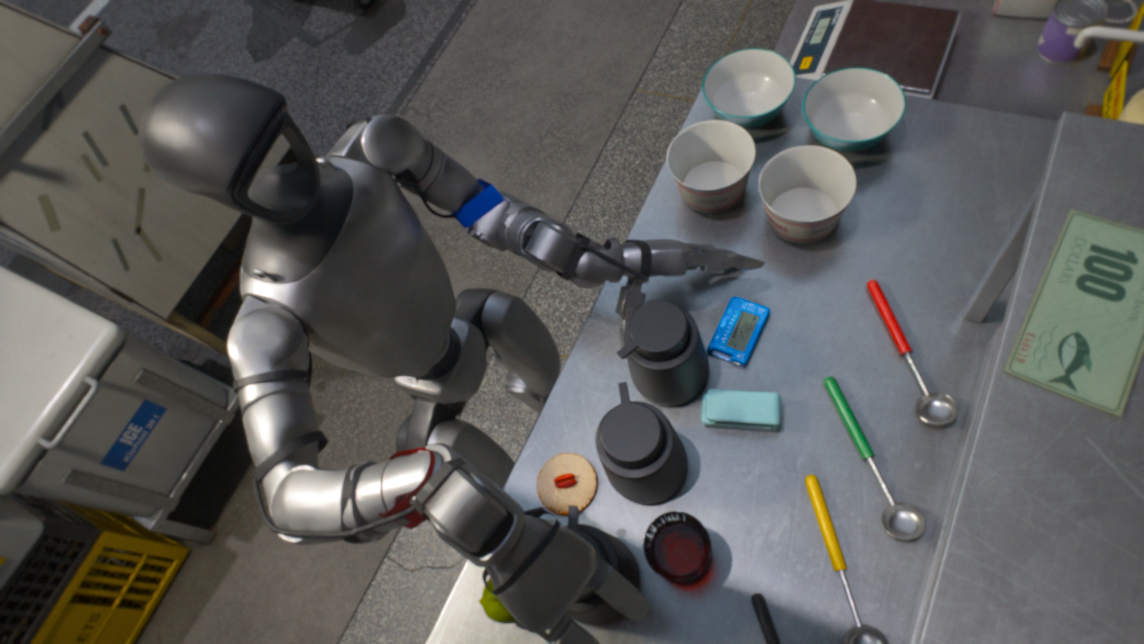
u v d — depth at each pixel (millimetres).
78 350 1438
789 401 828
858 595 721
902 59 1182
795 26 1347
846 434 795
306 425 681
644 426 714
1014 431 462
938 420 772
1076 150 540
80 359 1426
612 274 827
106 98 1431
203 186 610
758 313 873
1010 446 458
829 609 722
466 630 799
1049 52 1165
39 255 1582
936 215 889
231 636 1746
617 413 727
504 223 878
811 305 875
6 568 1423
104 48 1413
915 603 694
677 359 765
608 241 863
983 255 850
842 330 851
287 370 695
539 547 570
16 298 1554
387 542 1759
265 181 720
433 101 2440
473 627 798
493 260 2072
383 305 808
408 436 1086
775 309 884
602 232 2024
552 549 576
